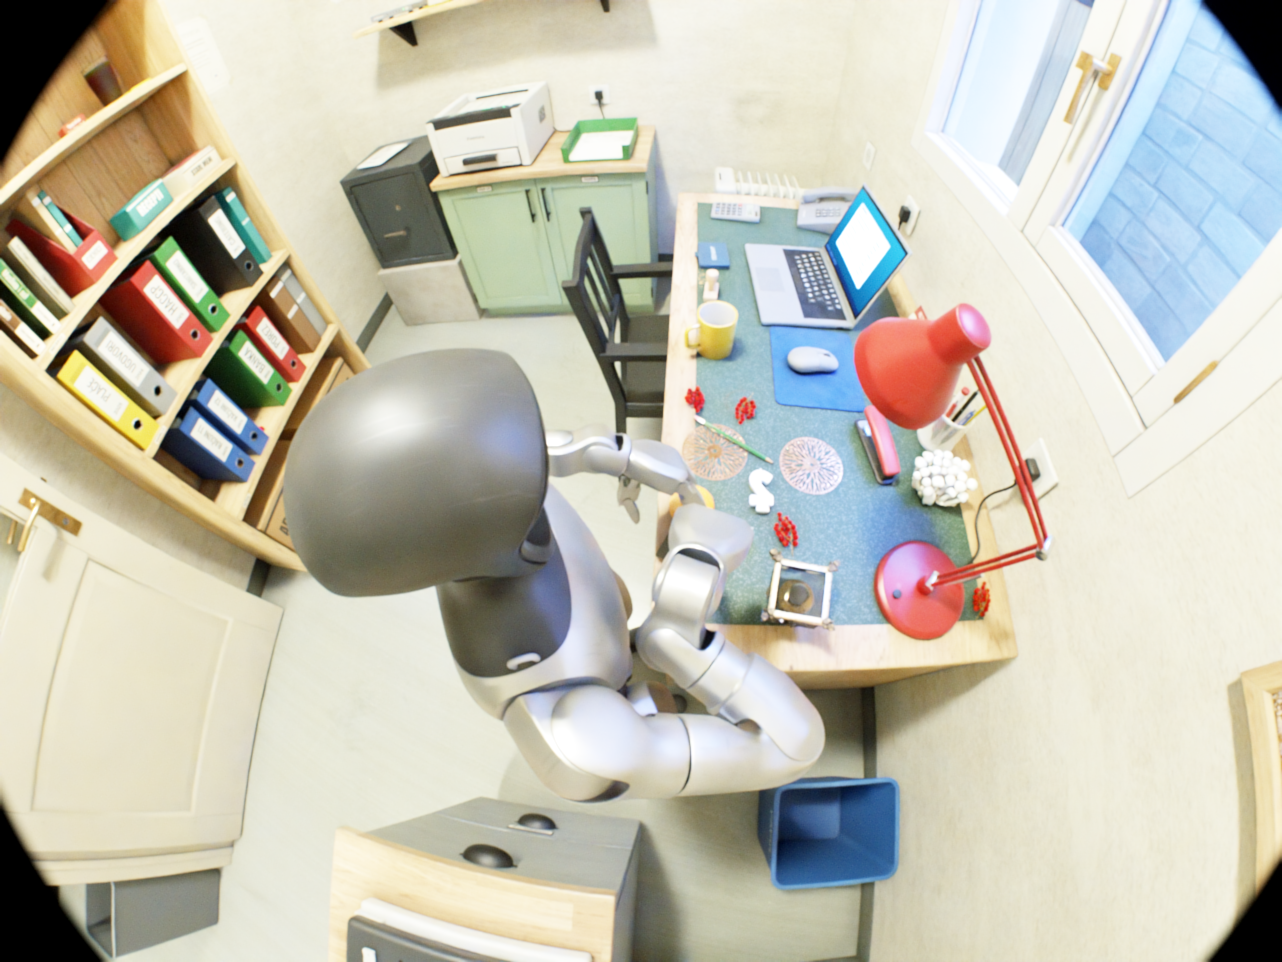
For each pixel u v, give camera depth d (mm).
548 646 299
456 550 174
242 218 977
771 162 1720
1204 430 296
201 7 601
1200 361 297
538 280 1893
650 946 920
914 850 785
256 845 976
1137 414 407
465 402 171
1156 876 229
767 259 1090
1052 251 536
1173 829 237
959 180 759
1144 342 391
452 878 492
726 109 1527
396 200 1546
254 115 1046
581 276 982
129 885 521
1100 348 465
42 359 436
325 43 1132
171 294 772
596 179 1458
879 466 771
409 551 164
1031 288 597
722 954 900
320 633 1384
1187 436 321
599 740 270
